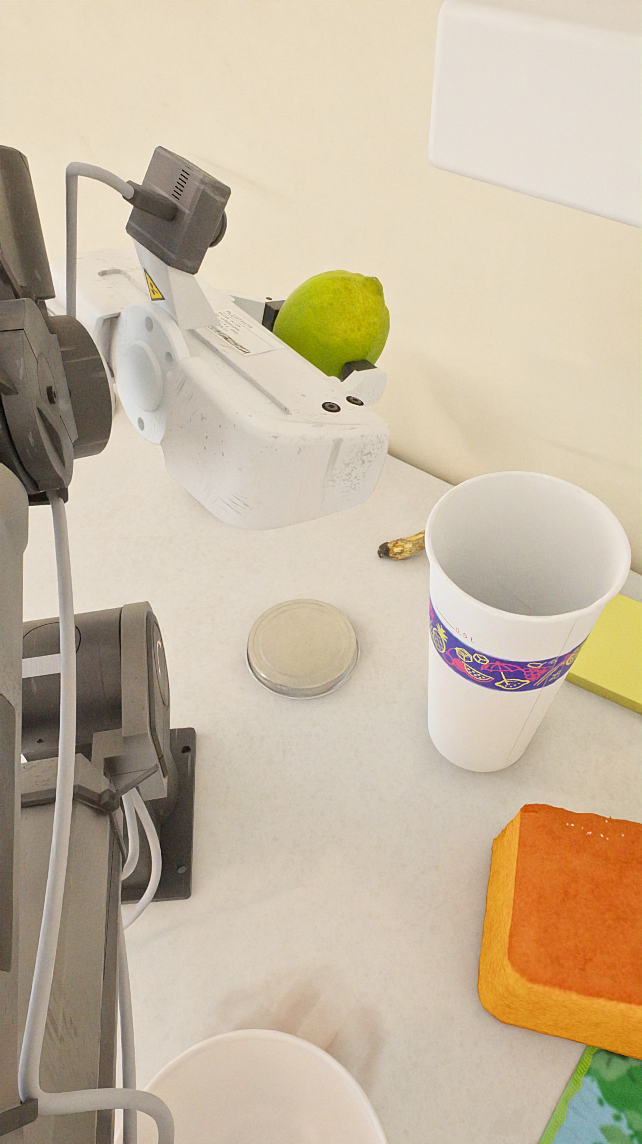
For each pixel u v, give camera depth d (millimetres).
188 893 420
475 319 528
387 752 475
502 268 491
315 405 339
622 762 468
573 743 476
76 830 280
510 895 379
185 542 586
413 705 495
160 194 309
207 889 426
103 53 582
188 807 450
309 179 539
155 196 299
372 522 595
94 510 609
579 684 499
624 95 99
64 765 228
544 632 339
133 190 296
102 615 357
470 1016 385
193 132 576
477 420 583
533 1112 360
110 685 339
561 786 459
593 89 101
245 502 322
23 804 287
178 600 552
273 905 420
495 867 416
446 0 107
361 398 399
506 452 585
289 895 423
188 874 426
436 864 432
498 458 594
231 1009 389
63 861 214
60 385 271
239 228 609
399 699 498
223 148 568
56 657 340
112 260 406
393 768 468
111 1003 258
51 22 594
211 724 490
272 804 456
